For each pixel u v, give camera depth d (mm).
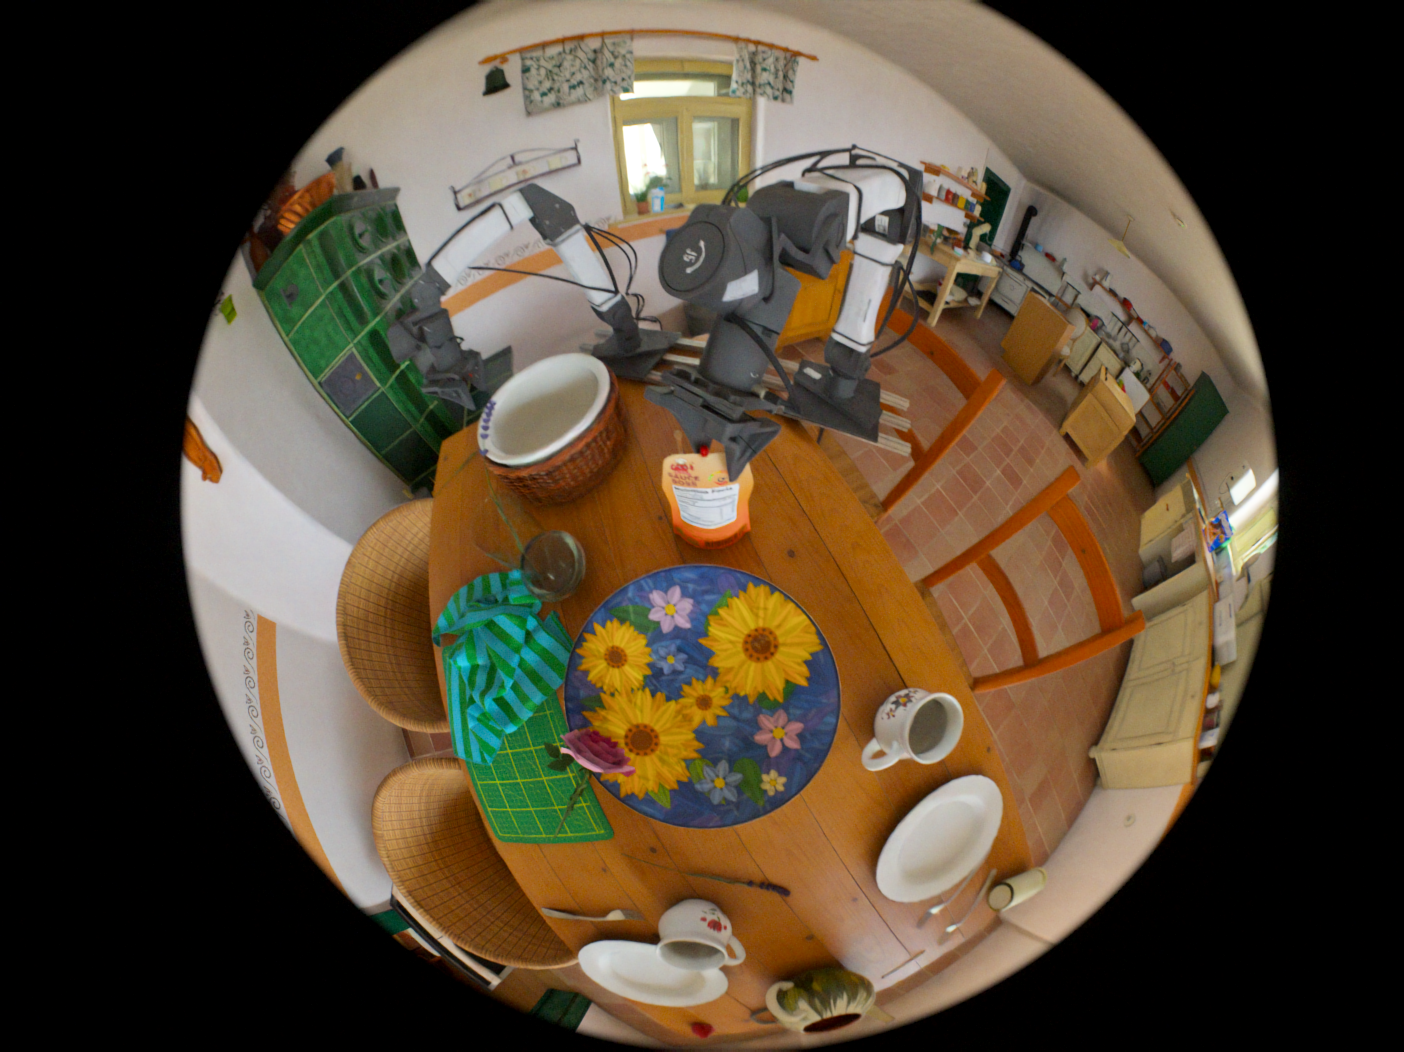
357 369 478
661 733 331
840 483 542
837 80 680
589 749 246
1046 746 685
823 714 324
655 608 402
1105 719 605
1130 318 1263
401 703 331
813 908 174
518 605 406
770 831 265
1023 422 1805
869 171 186
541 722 330
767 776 290
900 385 1872
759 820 275
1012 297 2793
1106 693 699
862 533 494
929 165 1309
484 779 258
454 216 677
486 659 353
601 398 459
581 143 740
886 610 428
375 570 455
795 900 188
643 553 474
